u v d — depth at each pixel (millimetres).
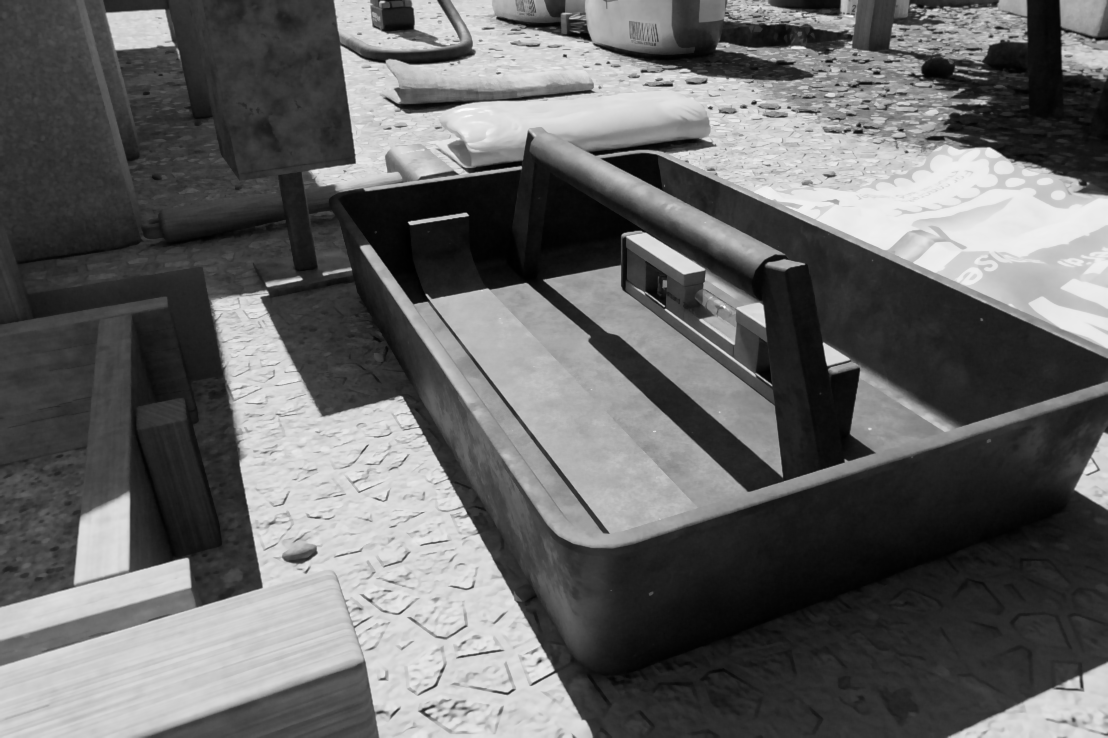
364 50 1630
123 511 408
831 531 316
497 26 2048
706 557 292
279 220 765
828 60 1475
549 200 669
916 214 743
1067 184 828
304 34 562
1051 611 337
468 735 293
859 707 299
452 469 432
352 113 1204
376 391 505
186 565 373
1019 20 1926
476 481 394
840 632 330
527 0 1988
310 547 377
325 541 385
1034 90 1079
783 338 353
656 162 683
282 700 226
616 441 435
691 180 641
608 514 383
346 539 386
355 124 1141
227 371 531
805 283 344
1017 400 409
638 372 509
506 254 671
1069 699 300
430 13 2343
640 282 592
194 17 584
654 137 969
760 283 359
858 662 317
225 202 746
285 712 228
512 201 657
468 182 638
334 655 234
